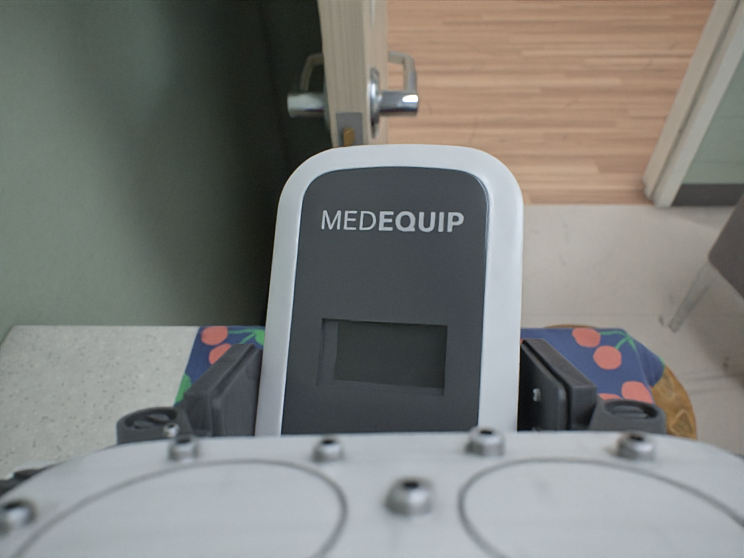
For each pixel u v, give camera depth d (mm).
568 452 70
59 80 642
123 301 793
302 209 138
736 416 1476
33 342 544
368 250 133
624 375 508
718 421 1467
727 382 1549
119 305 782
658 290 1789
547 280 1825
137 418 105
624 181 2188
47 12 621
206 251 1137
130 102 813
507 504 55
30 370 521
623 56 2931
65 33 654
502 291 127
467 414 122
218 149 1212
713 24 1711
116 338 546
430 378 127
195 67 1073
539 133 2432
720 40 1665
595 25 3205
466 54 2970
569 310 1736
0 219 547
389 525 51
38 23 605
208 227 1149
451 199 131
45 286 617
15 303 569
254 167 1517
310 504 55
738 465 67
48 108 622
